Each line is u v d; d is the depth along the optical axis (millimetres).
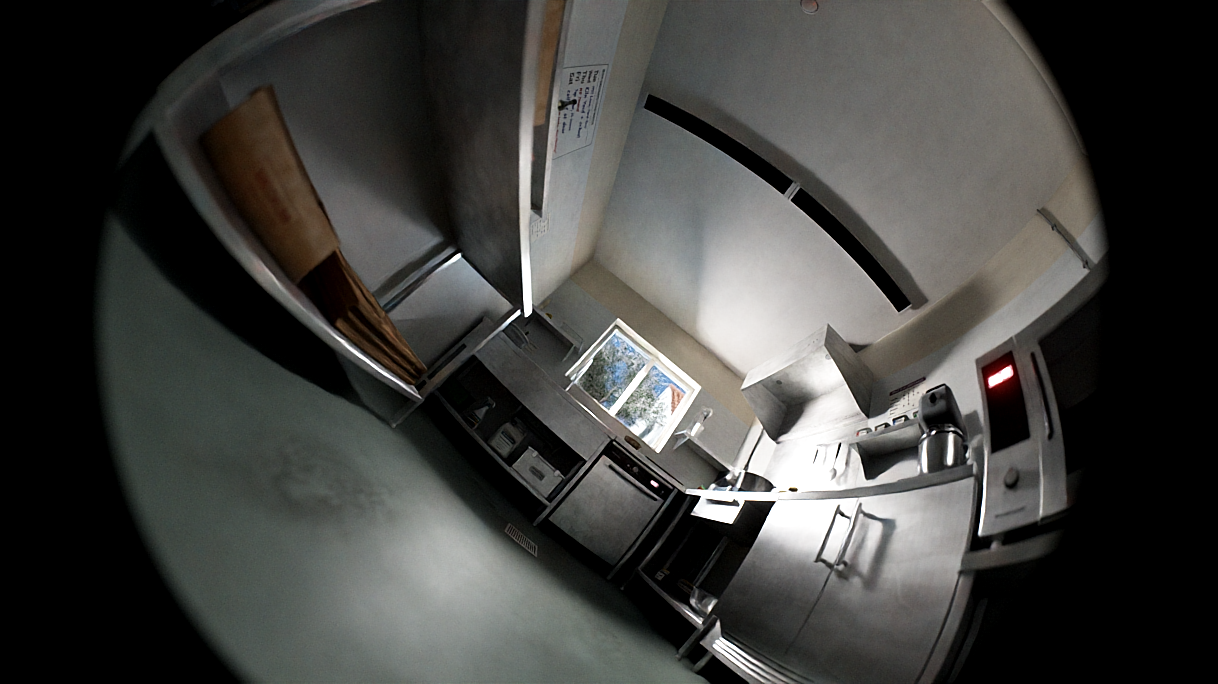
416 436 1214
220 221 151
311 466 332
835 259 1626
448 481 1078
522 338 2416
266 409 290
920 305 1241
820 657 241
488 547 775
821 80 961
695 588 1014
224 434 145
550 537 1632
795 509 860
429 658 170
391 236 1066
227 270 304
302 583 119
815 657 253
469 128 721
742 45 1104
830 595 408
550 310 3095
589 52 1146
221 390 178
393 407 1226
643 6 1050
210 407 136
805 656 279
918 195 924
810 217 1554
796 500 903
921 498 369
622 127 1975
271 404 315
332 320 531
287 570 113
